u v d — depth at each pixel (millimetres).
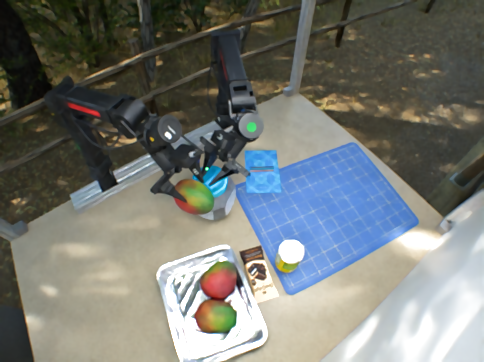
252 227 946
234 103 692
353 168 1088
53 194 2082
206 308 720
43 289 813
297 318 779
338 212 976
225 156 722
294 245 802
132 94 2779
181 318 780
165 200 1010
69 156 2310
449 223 907
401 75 3028
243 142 718
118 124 569
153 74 2836
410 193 1023
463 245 596
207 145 729
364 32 3642
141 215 975
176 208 991
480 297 333
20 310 1432
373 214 969
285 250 794
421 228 936
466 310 332
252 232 939
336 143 1168
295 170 1081
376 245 901
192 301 808
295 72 1246
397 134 2453
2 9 1764
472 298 347
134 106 571
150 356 716
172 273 847
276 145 1159
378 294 810
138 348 727
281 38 3441
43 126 2545
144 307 795
